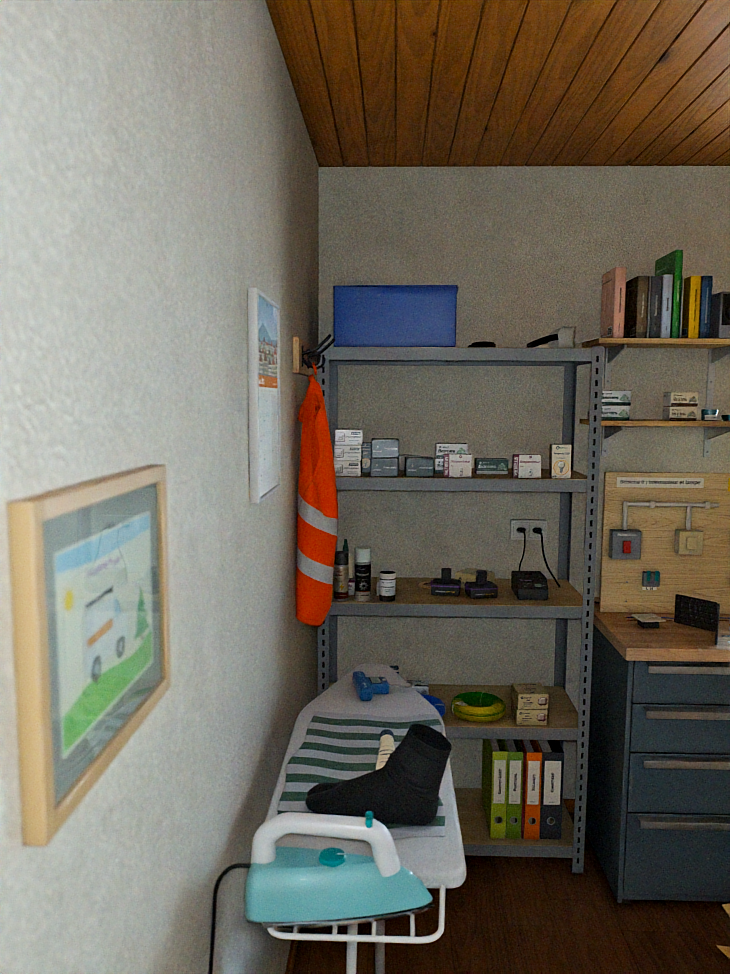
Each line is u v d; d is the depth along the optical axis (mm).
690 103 2218
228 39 1304
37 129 614
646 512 2707
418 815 1336
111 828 792
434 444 2938
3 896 571
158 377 936
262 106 1641
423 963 2243
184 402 1054
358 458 2571
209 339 1193
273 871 1138
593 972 2210
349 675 2107
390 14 1711
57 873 664
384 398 2926
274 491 1733
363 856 1174
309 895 1126
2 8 557
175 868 1030
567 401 2887
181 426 1040
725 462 2909
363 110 2288
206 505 1184
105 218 760
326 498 2243
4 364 566
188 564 1083
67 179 671
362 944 2320
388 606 2591
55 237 648
